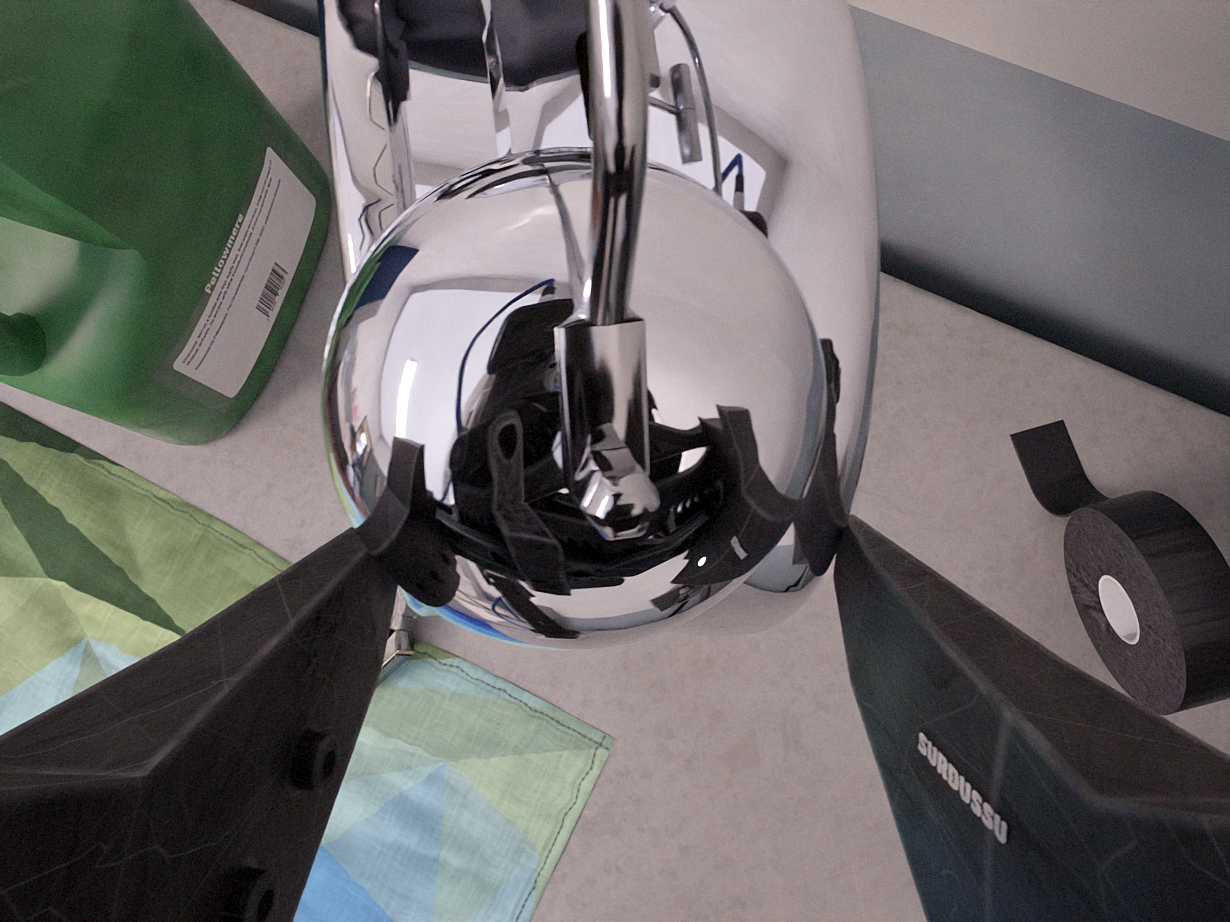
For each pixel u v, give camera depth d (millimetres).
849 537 119
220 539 465
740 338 77
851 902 401
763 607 125
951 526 428
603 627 85
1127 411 429
